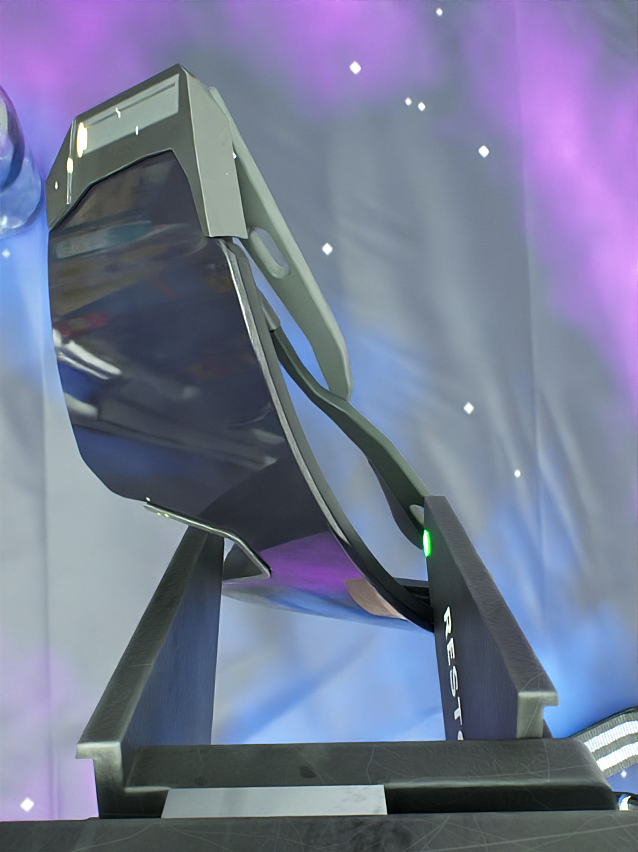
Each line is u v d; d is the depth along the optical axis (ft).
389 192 1.069
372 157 1.065
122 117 0.359
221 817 0.213
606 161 1.156
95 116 0.371
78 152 0.379
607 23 1.167
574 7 1.155
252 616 0.997
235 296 0.327
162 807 0.243
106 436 0.430
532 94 1.131
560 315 1.125
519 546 1.093
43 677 0.932
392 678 1.039
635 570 1.137
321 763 0.253
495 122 1.114
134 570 0.963
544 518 1.104
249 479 0.378
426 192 1.083
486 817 0.211
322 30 1.056
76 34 0.976
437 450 1.069
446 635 0.408
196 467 0.398
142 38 0.996
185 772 0.249
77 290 0.396
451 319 1.083
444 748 0.259
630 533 1.137
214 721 0.979
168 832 0.208
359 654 1.029
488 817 0.211
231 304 0.330
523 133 1.124
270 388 0.337
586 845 0.200
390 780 0.243
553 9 1.146
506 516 1.090
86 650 0.945
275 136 1.033
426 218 1.081
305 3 1.052
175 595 0.347
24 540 0.934
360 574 0.393
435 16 1.098
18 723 0.923
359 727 1.024
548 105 1.136
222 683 0.983
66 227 0.394
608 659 1.119
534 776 0.244
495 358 1.097
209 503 0.414
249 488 0.383
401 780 0.243
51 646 0.936
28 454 0.939
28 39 0.961
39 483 0.941
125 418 0.410
